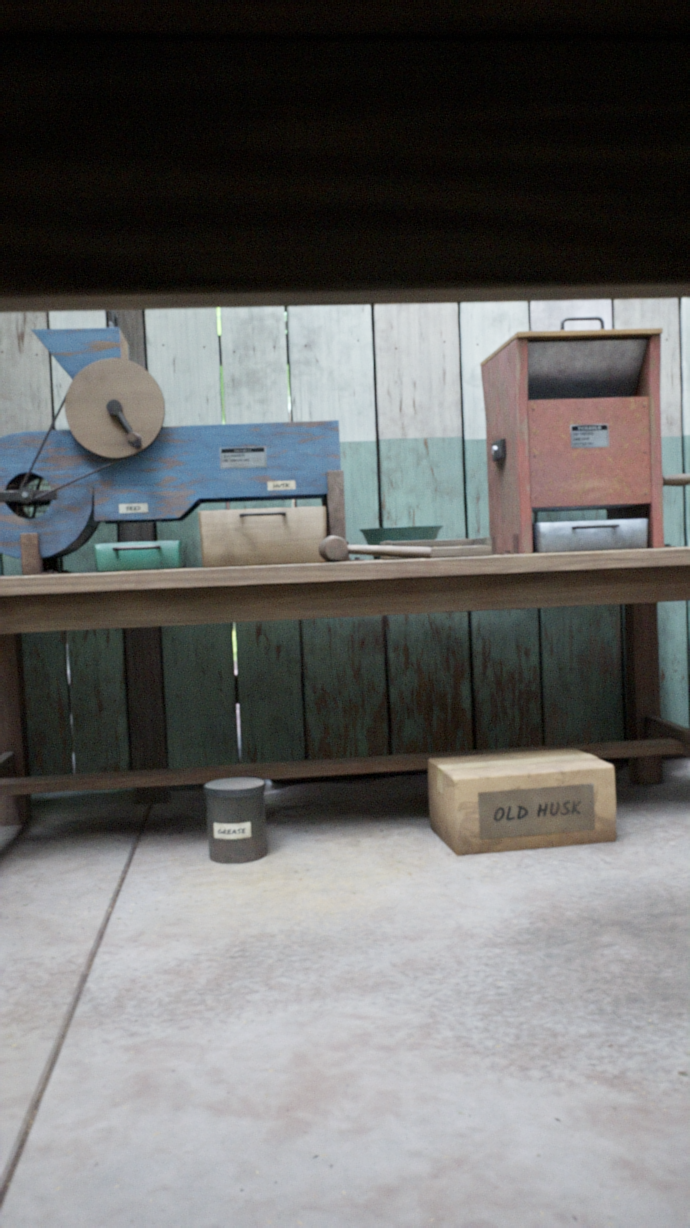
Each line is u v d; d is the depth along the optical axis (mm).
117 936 1743
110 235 352
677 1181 1008
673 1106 1143
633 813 2399
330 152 357
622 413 2294
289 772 2347
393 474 2712
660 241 369
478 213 363
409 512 2721
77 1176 1059
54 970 1607
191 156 353
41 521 2254
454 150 361
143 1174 1058
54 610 2062
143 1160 1083
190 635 2685
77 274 352
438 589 2129
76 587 2026
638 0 343
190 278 355
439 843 2219
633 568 2165
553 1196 993
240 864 2127
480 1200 992
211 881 2022
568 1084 1199
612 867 2002
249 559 2245
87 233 351
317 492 2305
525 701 2774
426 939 1669
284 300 370
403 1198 1000
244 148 355
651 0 344
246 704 2707
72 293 353
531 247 365
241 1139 1114
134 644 2674
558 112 364
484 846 2126
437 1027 1358
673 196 369
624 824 2307
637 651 2657
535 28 359
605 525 2254
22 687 2557
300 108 356
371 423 2701
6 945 1723
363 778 2925
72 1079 1261
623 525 2297
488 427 2533
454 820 2118
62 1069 1287
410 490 2718
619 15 353
